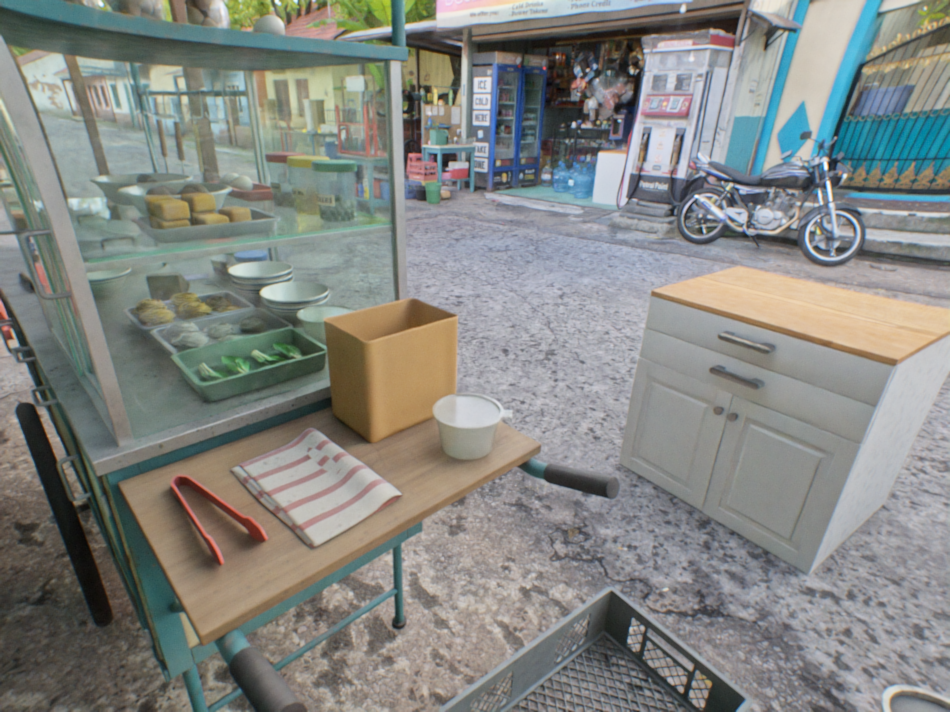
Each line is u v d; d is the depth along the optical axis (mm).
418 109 13471
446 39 11565
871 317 1775
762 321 1730
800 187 5438
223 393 1011
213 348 1137
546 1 7702
